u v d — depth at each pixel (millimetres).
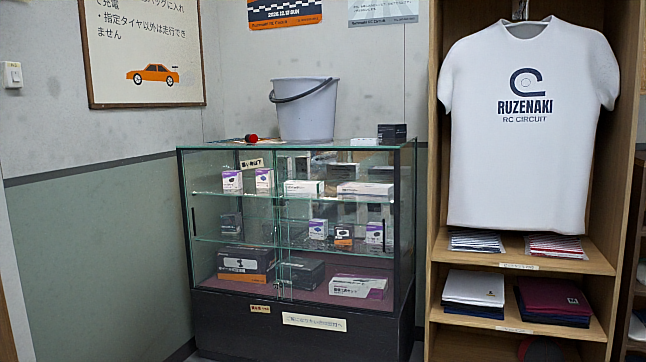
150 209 1618
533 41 1323
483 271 1773
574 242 1459
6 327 1104
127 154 1500
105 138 1405
